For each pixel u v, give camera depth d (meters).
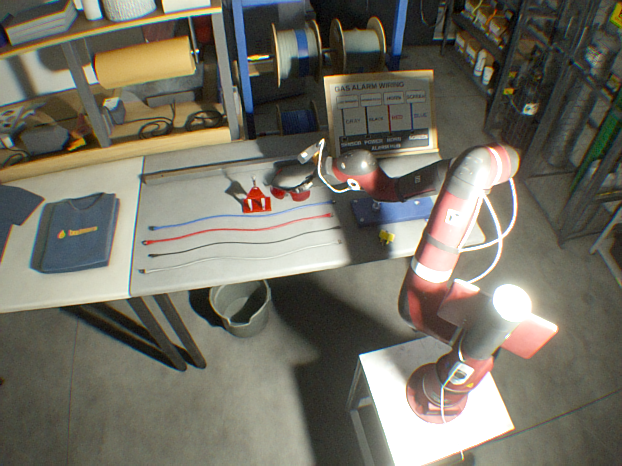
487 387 1.247
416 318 1.047
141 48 1.452
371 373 1.294
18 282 1.294
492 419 1.177
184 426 1.835
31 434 1.738
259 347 2.108
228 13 2.771
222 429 1.833
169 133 1.801
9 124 1.934
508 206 2.732
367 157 1.208
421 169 1.169
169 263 1.355
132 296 1.297
